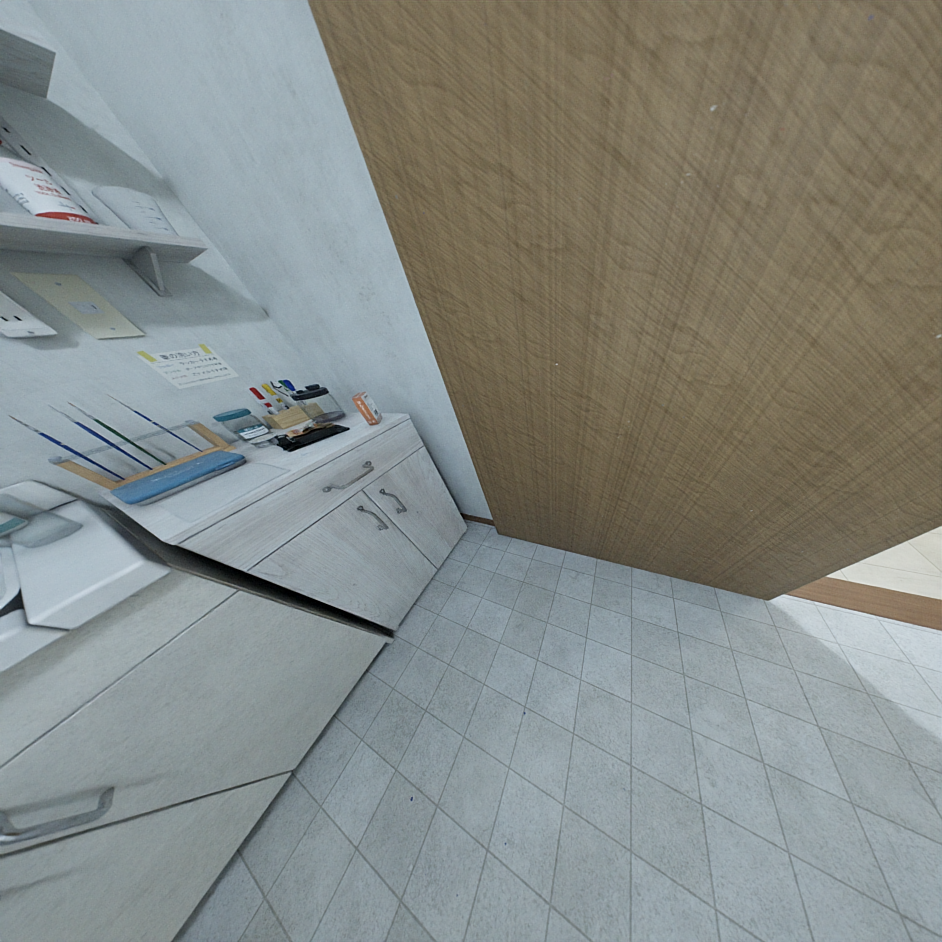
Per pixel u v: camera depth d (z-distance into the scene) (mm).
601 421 474
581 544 863
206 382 589
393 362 624
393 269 454
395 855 447
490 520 1094
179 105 390
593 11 199
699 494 516
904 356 273
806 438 368
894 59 174
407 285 467
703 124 217
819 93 191
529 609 786
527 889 403
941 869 371
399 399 722
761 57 189
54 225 349
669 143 230
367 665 656
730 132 216
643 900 383
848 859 387
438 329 458
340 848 461
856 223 225
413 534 748
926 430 312
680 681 591
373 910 407
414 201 332
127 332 481
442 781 512
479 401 551
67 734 264
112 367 476
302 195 420
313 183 401
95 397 466
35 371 414
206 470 445
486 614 792
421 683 661
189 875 384
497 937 375
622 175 254
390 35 243
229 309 602
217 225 521
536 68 227
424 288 412
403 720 602
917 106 182
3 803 239
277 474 426
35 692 243
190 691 347
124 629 286
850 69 181
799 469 404
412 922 394
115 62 379
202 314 565
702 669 604
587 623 727
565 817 455
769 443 392
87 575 270
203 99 373
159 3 317
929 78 174
